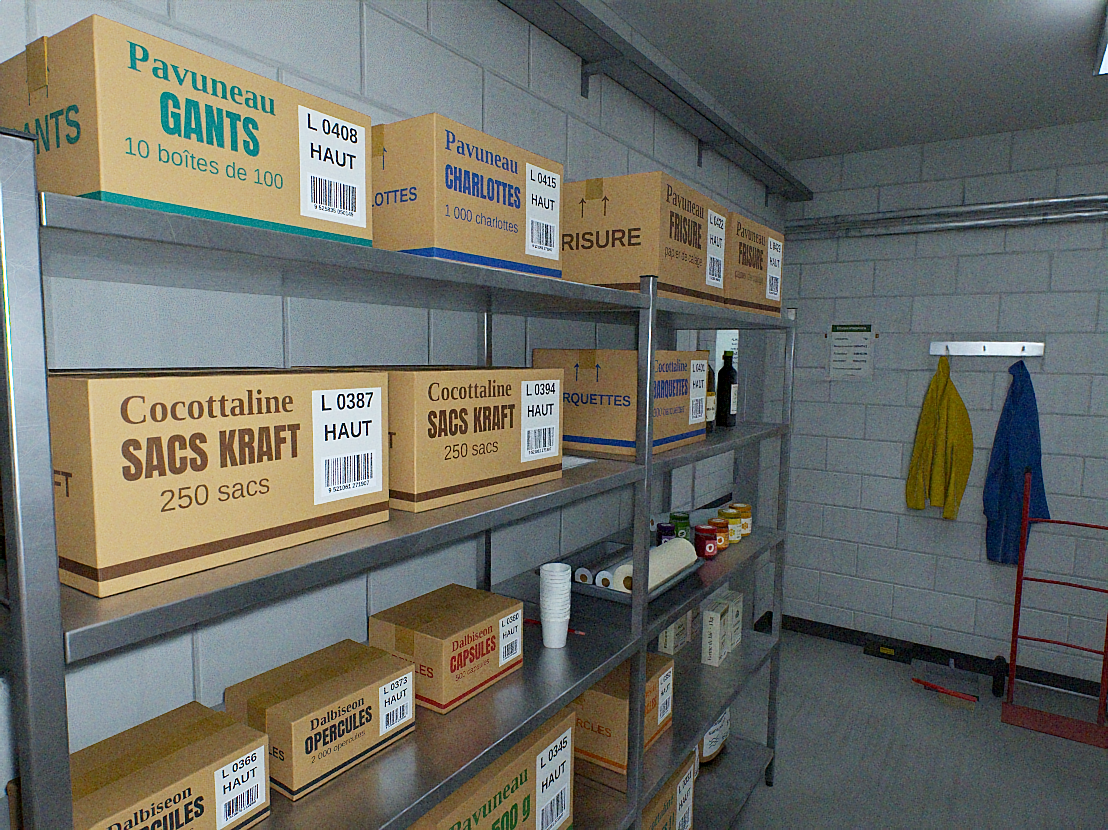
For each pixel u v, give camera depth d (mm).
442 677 1243
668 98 2437
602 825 1586
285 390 863
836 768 2835
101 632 638
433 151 1084
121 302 1107
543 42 1995
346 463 954
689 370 1901
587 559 2154
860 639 4025
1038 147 3408
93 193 713
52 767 612
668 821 1964
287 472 873
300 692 1080
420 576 1720
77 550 711
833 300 3979
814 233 3947
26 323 574
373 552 908
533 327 2048
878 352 3870
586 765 1814
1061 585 3487
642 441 1575
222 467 798
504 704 1291
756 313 2158
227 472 804
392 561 1637
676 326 2539
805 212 4028
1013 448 3451
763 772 2800
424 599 1435
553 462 1370
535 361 1845
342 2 1416
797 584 4212
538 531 2142
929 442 3701
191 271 910
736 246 2130
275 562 823
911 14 2302
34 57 759
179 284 1109
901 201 3753
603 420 1750
